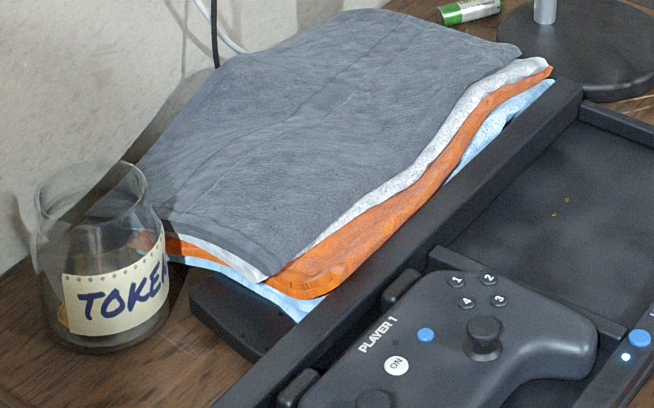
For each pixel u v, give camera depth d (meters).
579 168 0.901
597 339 0.751
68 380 0.751
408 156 0.858
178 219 0.794
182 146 0.871
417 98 0.911
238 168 0.824
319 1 1.033
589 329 0.747
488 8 1.056
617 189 0.886
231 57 0.919
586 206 0.871
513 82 0.921
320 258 0.795
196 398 0.747
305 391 0.710
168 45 0.903
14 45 0.785
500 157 0.866
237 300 0.787
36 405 0.736
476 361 0.723
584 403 0.724
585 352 0.739
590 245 0.842
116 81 0.871
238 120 0.889
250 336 0.766
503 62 0.942
